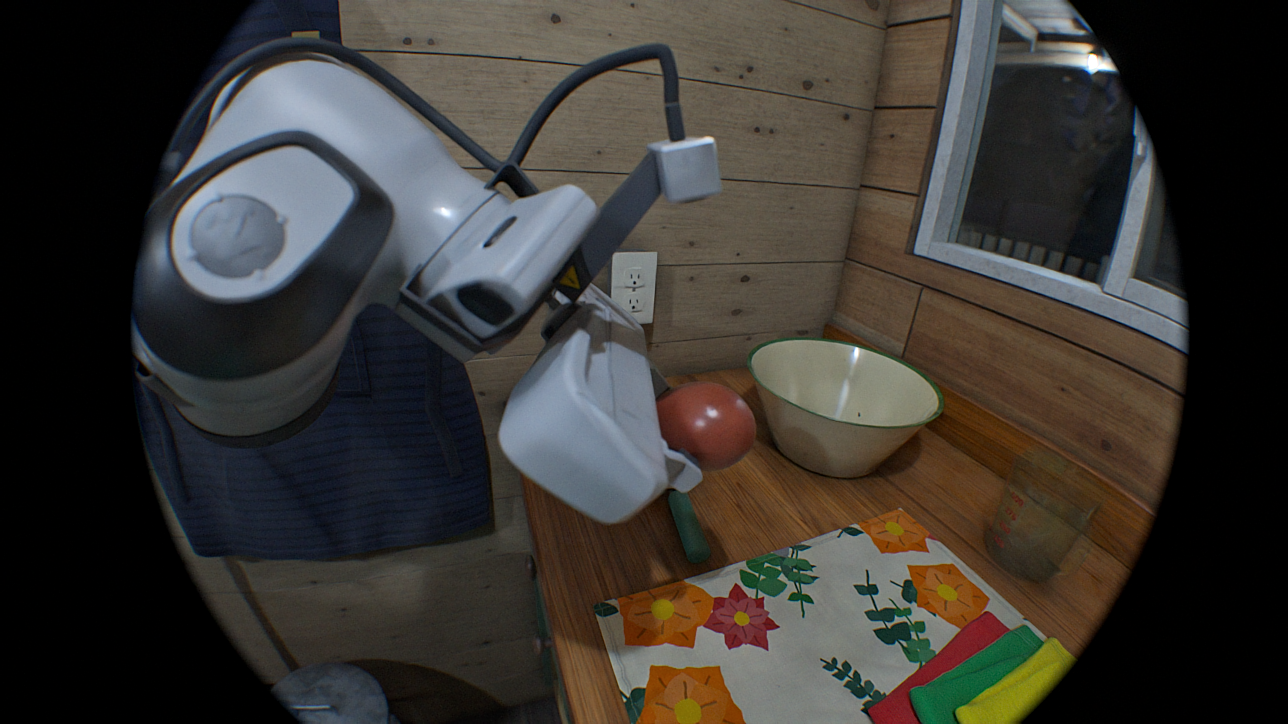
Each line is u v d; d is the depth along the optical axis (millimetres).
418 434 627
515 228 200
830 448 544
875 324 825
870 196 810
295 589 706
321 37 411
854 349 714
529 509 500
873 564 455
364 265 179
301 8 384
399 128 207
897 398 652
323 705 604
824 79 719
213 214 137
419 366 581
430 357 581
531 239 187
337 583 734
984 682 310
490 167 245
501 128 579
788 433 576
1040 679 294
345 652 795
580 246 245
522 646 963
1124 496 442
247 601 677
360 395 577
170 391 156
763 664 352
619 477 201
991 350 624
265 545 588
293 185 157
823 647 367
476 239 216
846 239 863
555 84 582
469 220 217
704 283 782
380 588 770
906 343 767
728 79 663
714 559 455
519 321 240
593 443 196
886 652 362
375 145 196
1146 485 429
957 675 321
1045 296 567
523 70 561
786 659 357
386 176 198
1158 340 434
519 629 938
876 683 336
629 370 280
